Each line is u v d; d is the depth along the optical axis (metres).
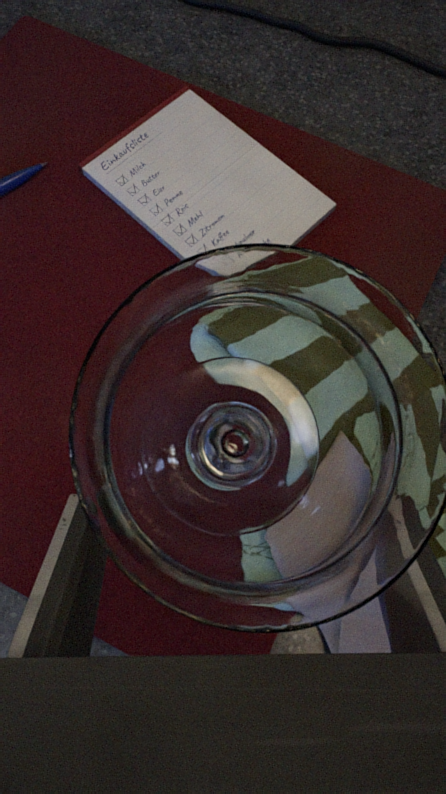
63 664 0.097
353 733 0.087
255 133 0.423
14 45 0.445
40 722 0.089
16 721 0.089
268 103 0.439
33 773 0.083
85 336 0.362
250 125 0.425
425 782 0.082
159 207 0.389
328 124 0.434
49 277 0.376
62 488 0.329
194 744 0.086
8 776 0.082
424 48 0.464
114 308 0.370
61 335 0.362
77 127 0.419
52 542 0.140
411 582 0.129
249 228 0.386
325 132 0.431
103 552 0.159
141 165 0.400
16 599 0.312
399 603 0.137
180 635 0.305
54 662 0.097
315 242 0.392
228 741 0.086
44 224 0.390
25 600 0.312
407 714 0.090
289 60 0.455
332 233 0.395
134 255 0.384
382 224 0.399
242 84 0.445
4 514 0.323
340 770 0.083
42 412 0.344
